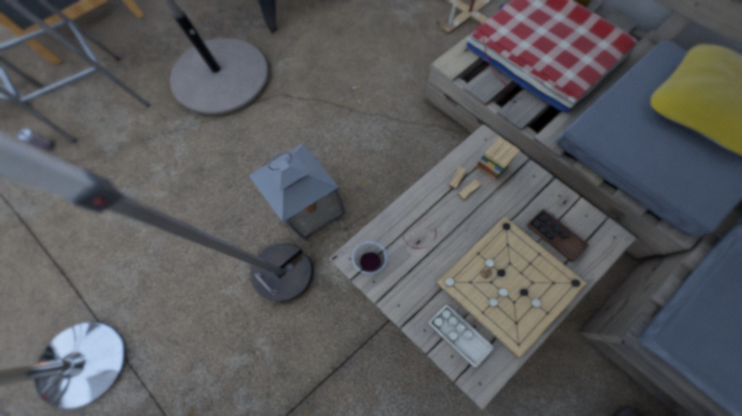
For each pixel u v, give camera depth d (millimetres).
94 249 1498
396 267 1014
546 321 941
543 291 968
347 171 1600
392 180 1581
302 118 1699
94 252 1494
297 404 1291
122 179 1607
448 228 1050
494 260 999
